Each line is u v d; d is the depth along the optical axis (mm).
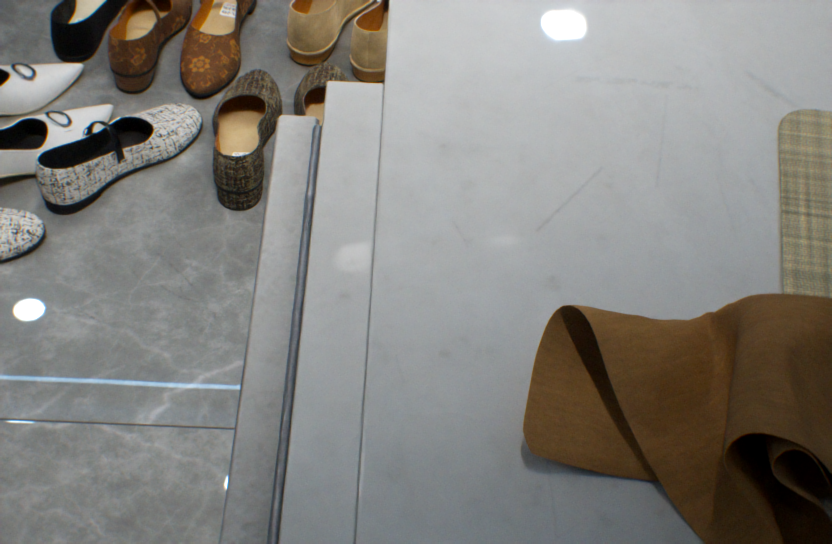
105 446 1686
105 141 2011
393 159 645
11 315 1813
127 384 1747
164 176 1988
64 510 1626
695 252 614
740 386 507
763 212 631
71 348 1781
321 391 558
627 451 539
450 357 571
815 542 510
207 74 2090
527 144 655
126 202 1952
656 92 682
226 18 2193
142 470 1665
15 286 1846
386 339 576
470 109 670
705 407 554
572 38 707
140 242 1904
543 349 549
